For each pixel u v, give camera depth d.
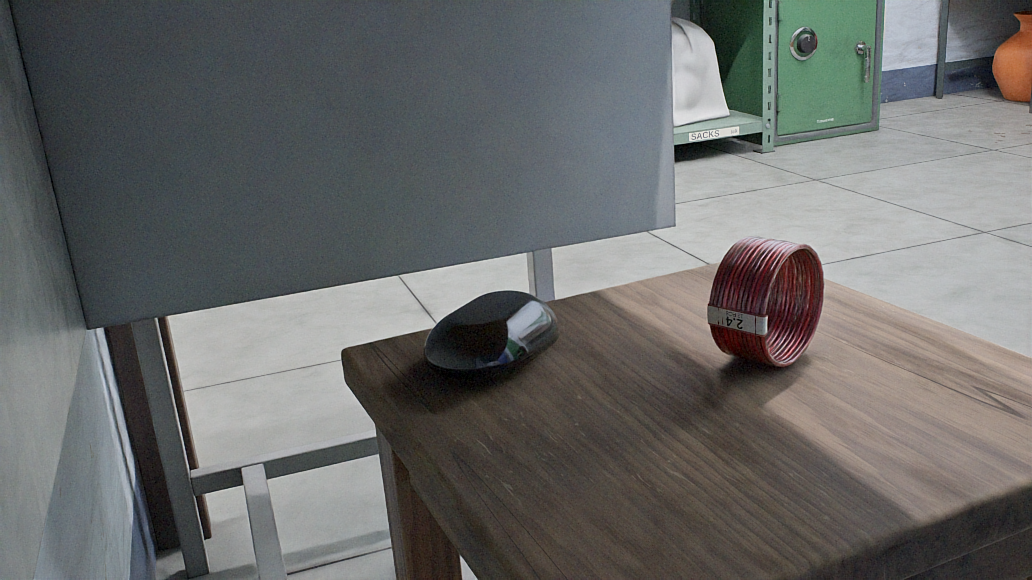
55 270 0.601
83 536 0.726
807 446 0.418
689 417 0.451
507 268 2.109
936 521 0.362
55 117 0.641
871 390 0.463
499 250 0.773
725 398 0.467
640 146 0.787
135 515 1.047
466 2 0.707
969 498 0.371
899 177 2.591
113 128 0.654
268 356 1.736
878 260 1.973
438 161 0.735
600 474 0.409
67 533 0.670
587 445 0.433
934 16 3.617
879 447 0.412
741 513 0.374
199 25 0.653
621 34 0.754
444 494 0.413
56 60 0.631
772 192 2.544
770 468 0.403
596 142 0.773
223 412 1.529
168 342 1.102
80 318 0.667
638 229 0.808
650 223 0.810
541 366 0.519
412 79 0.711
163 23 0.646
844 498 0.378
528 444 0.438
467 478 0.414
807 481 0.391
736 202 2.478
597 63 0.754
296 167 0.701
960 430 0.421
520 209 0.768
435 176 0.738
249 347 1.784
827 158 2.864
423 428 0.461
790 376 0.484
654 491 0.393
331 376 1.630
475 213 0.757
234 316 1.951
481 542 0.377
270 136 0.689
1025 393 0.448
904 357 0.495
